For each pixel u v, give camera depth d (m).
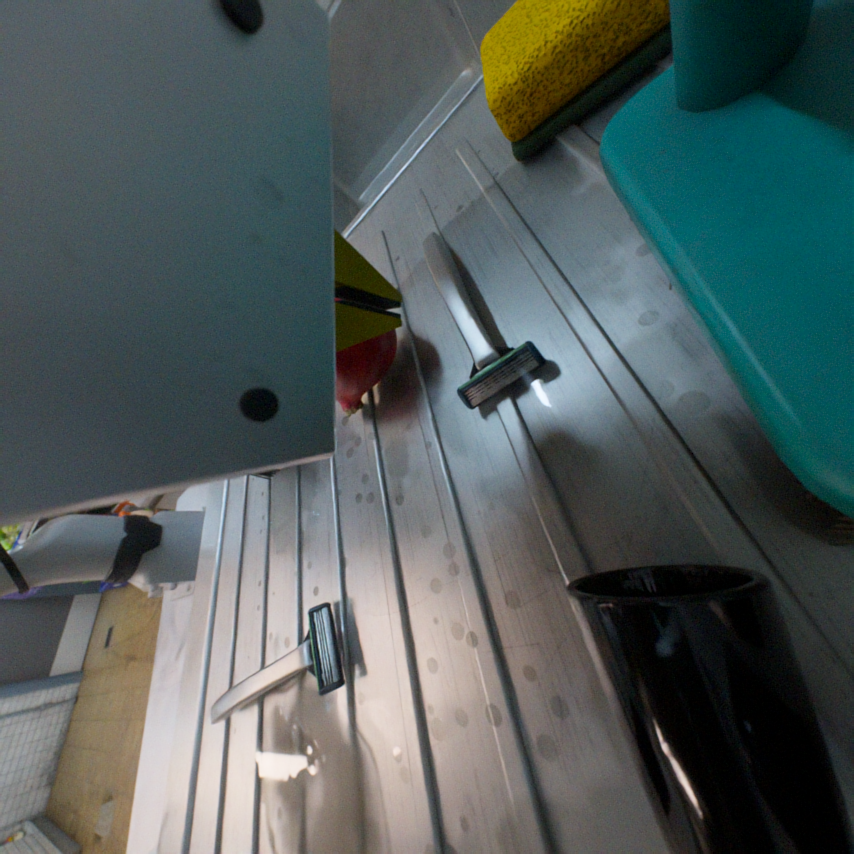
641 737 0.068
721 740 0.059
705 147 0.087
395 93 0.867
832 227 0.066
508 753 0.112
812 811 0.055
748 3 0.068
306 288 0.060
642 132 0.100
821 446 0.059
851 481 0.056
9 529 2.615
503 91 0.163
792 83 0.078
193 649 0.285
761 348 0.068
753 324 0.070
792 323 0.066
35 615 3.813
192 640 0.292
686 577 0.092
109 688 3.025
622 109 0.107
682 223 0.085
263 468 0.058
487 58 0.176
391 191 0.300
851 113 0.069
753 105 0.082
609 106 0.167
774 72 0.081
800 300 0.066
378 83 0.846
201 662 0.269
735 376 0.074
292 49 0.054
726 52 0.076
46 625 3.835
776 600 0.067
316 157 0.059
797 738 0.058
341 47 0.784
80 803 2.671
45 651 3.740
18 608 3.751
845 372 0.060
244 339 0.053
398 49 0.802
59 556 0.509
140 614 3.058
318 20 0.056
